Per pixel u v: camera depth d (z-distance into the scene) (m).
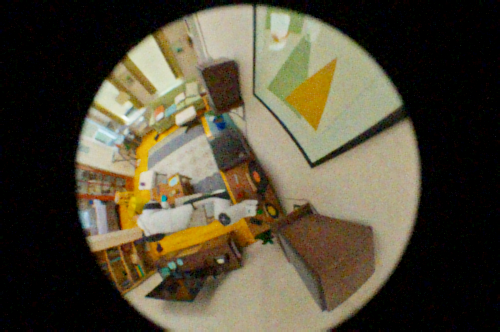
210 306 0.424
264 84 0.251
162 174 1.730
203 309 0.390
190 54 1.102
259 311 0.328
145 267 1.066
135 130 1.880
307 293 0.334
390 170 0.065
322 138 0.181
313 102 0.150
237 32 0.148
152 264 1.176
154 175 1.454
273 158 0.560
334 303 0.067
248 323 0.250
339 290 0.075
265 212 0.822
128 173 1.685
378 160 0.082
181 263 0.909
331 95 0.106
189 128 2.062
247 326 0.229
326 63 0.073
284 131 0.327
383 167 0.076
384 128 0.053
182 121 1.688
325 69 0.083
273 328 0.186
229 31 0.162
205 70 0.266
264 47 0.137
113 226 1.236
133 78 0.789
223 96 0.444
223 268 0.883
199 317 0.305
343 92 0.084
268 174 0.830
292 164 0.388
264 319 0.259
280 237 0.317
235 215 0.388
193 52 1.089
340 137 0.135
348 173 0.154
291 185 0.486
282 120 0.289
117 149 1.265
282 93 0.213
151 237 0.255
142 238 1.322
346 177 0.163
